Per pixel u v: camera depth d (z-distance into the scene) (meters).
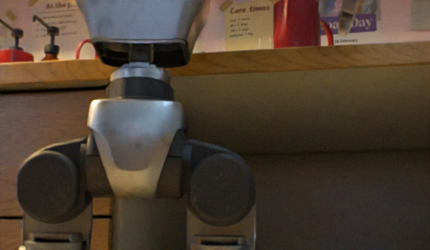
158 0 1.092
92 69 1.342
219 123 1.609
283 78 1.317
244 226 1.125
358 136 1.692
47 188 1.064
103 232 1.314
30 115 1.390
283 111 1.513
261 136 1.709
